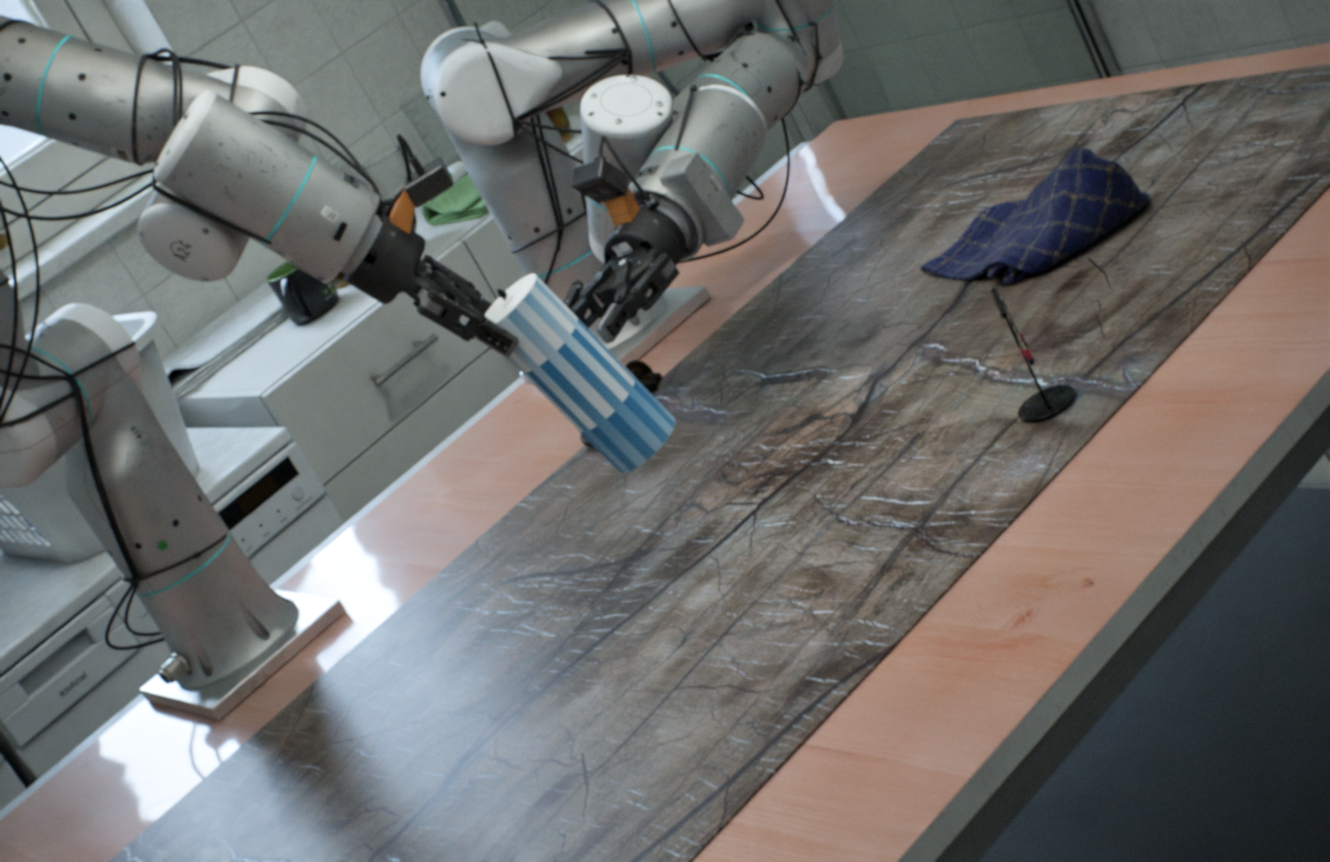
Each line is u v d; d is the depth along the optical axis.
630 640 2.021
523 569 2.287
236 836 2.070
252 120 1.974
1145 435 1.884
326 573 2.570
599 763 1.849
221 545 2.385
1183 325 2.025
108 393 2.308
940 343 2.265
